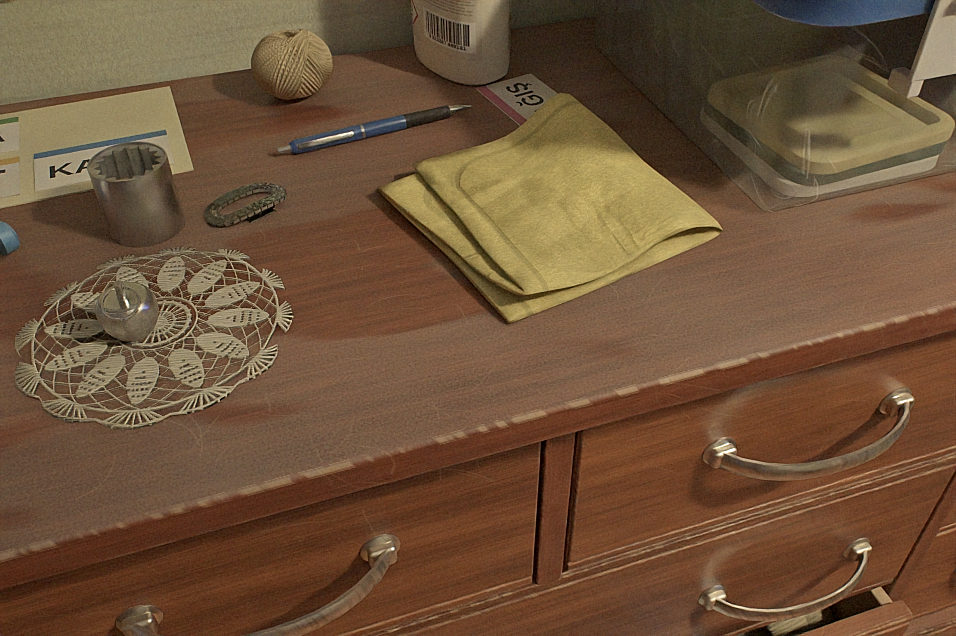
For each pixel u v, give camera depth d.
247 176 0.577
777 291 0.483
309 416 0.417
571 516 0.546
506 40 0.657
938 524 0.729
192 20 0.679
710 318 0.467
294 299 0.482
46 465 0.397
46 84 0.674
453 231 0.509
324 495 0.403
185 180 0.574
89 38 0.663
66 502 0.381
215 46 0.697
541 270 0.471
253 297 0.484
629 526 0.571
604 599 0.623
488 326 0.464
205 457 0.399
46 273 0.502
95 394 0.428
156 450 0.402
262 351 0.449
